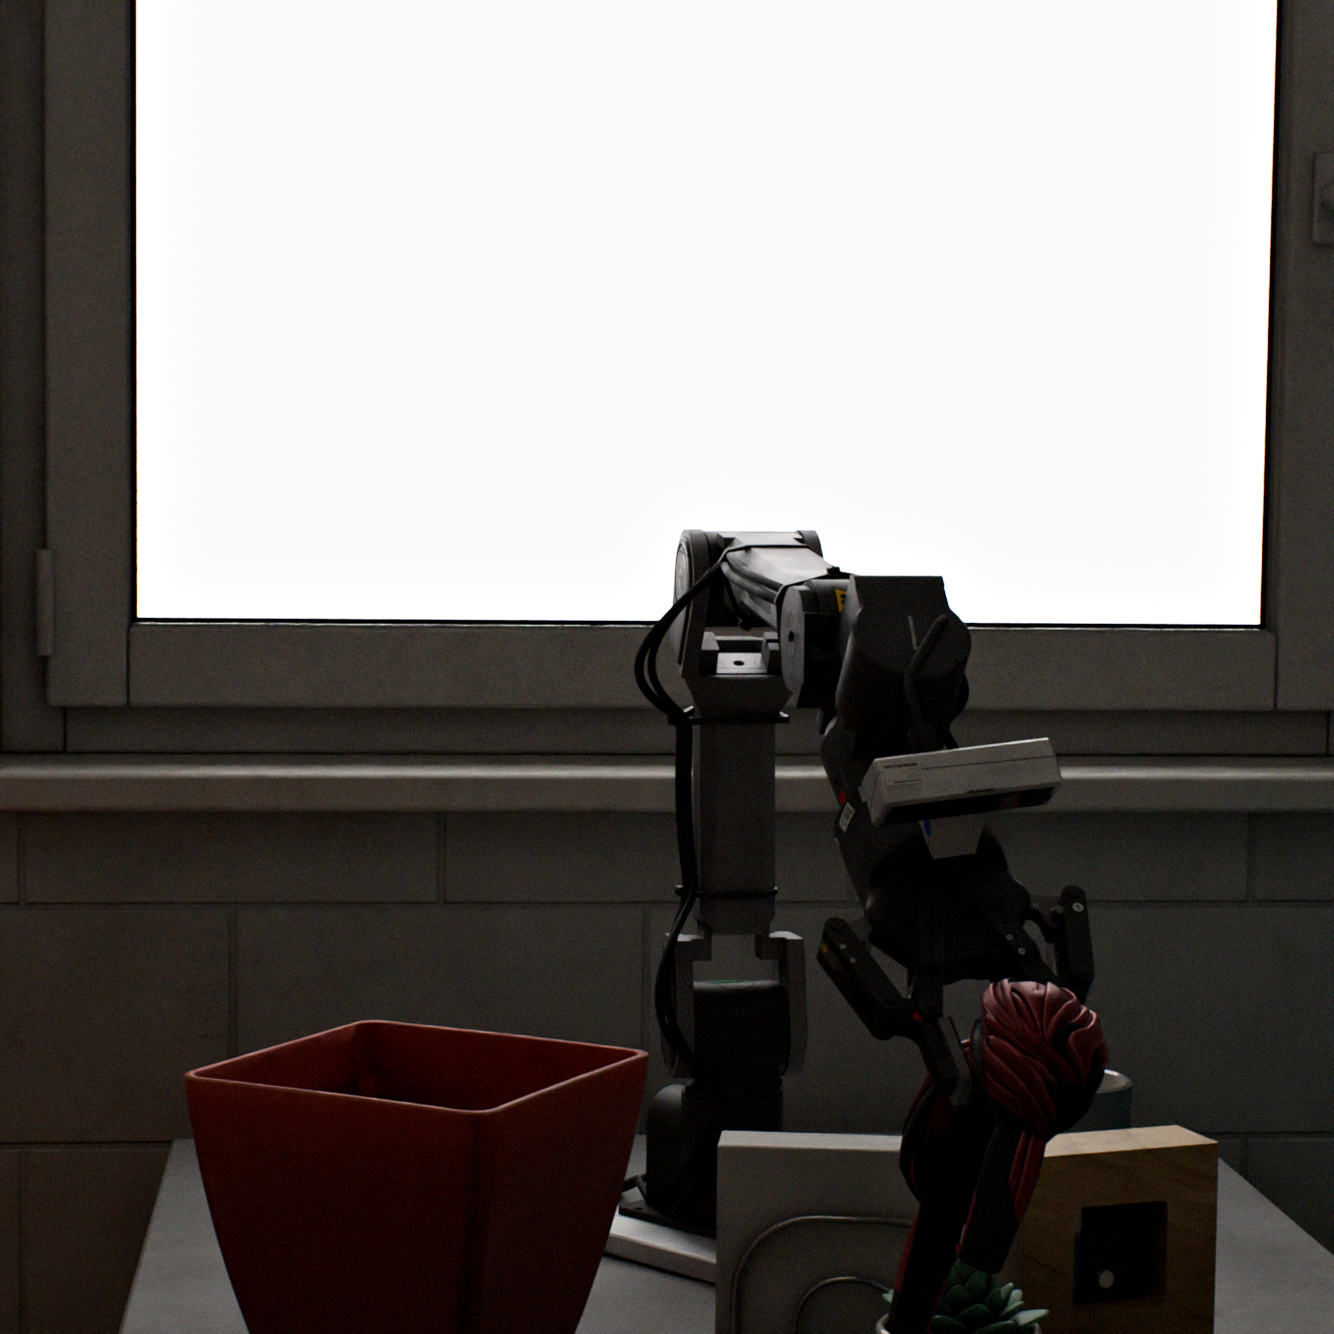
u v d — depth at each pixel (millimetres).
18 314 2342
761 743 1916
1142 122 2418
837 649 1563
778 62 2390
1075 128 2414
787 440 2414
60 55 2307
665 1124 1953
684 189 2392
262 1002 2304
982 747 1456
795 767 2333
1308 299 2403
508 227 2383
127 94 2321
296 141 2364
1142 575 2447
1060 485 2436
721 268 2399
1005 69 2406
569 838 2314
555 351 2393
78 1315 2311
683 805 1910
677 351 2402
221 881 2294
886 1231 1658
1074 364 2429
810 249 2404
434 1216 1578
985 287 2418
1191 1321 1720
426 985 2313
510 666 2373
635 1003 2328
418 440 2390
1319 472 2415
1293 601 2421
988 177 2411
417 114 2370
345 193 2370
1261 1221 2021
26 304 2341
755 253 2401
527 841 2311
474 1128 1558
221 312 2369
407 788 2270
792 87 2393
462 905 2311
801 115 2395
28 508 2354
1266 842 2360
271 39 2356
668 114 2386
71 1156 2301
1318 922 2369
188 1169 2130
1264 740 2451
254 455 2380
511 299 2387
